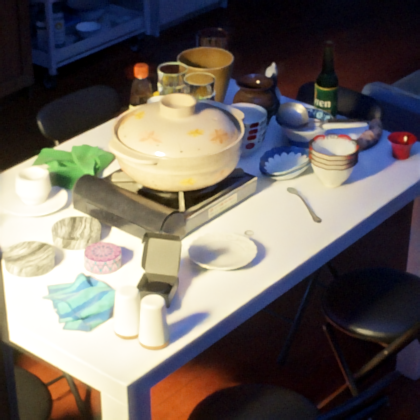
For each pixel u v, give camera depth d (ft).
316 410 8.231
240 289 8.020
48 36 15.691
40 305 7.841
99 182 8.743
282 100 10.644
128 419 7.264
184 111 8.574
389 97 12.632
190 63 10.376
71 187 9.206
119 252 8.209
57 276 8.144
